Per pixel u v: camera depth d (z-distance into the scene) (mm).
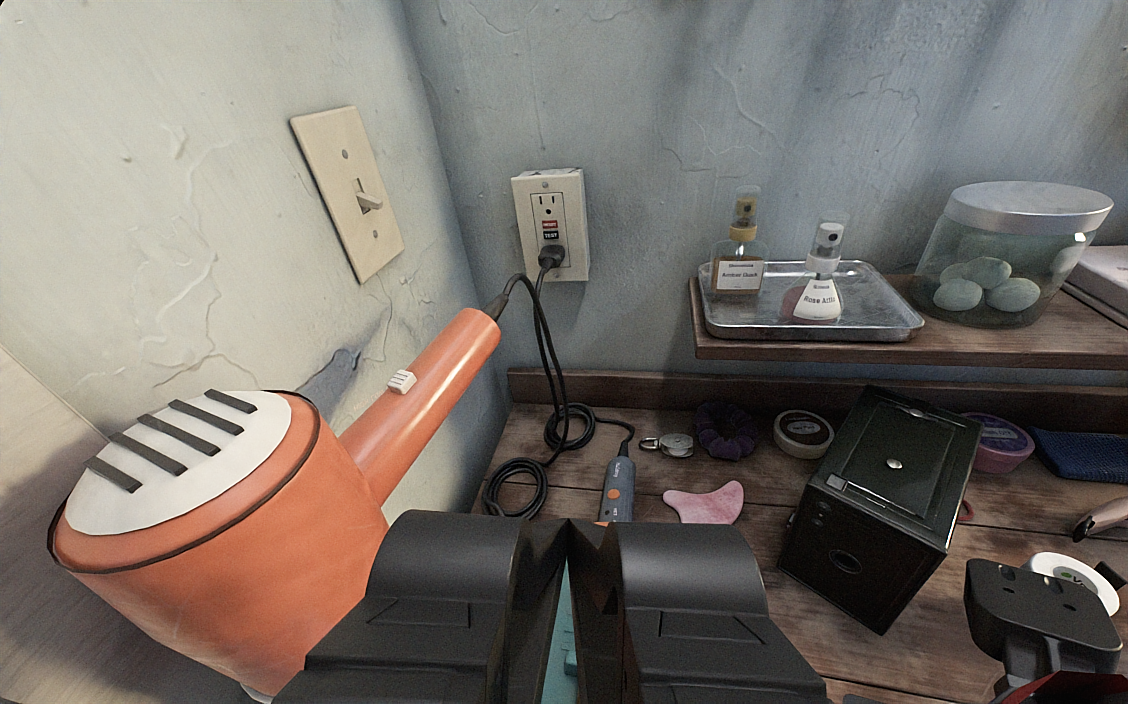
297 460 154
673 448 514
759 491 473
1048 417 492
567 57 378
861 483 323
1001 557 396
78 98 171
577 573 108
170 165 202
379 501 215
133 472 136
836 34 339
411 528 62
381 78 350
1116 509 380
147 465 138
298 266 273
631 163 422
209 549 133
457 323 277
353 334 325
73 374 171
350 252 312
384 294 361
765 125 383
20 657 145
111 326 182
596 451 544
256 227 244
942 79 345
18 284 157
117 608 142
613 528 65
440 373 251
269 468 147
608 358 573
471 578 57
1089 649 190
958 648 344
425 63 401
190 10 211
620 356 568
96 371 178
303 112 275
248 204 239
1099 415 480
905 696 323
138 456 142
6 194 153
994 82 341
